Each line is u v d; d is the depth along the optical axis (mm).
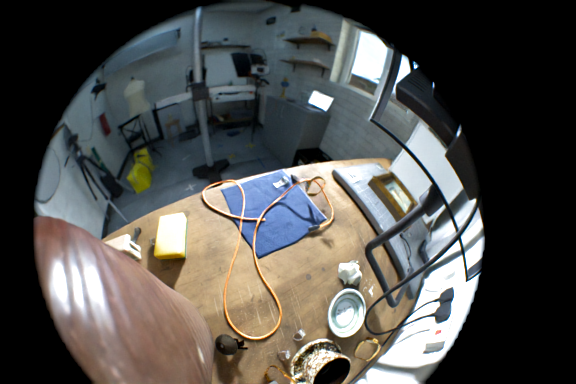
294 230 289
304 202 329
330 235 291
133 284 63
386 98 73
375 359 140
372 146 844
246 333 189
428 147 217
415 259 241
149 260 228
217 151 1893
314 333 191
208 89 657
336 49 368
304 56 716
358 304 205
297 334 191
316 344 176
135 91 681
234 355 166
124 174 1622
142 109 1012
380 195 329
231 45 902
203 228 275
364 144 912
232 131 2131
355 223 315
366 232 305
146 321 50
